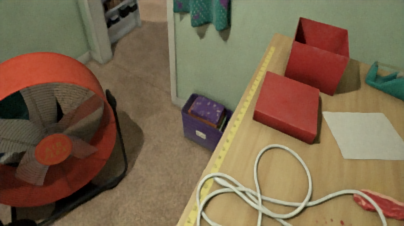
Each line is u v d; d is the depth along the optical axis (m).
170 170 1.596
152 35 2.736
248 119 0.651
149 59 2.423
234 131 0.620
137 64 2.359
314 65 0.706
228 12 1.322
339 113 0.680
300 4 1.115
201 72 1.673
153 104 2.000
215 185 0.518
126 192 1.481
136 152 1.678
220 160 0.560
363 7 0.990
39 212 1.378
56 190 1.338
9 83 0.946
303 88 0.693
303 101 0.656
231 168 0.547
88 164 1.449
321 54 0.680
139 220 1.373
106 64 2.336
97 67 2.299
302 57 0.711
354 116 0.674
